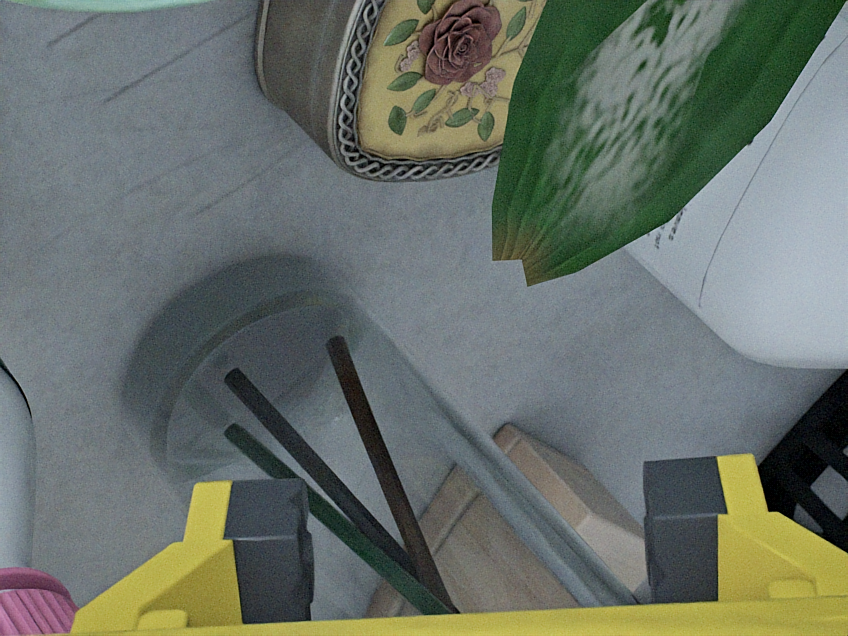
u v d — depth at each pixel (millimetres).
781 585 253
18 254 469
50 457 511
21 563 341
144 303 499
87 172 466
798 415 687
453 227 543
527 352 590
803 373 674
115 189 474
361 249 529
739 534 267
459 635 116
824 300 468
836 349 472
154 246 490
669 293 610
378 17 441
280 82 467
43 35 439
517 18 463
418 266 544
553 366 600
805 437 685
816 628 117
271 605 277
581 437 628
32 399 497
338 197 514
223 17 462
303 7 452
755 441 682
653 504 274
